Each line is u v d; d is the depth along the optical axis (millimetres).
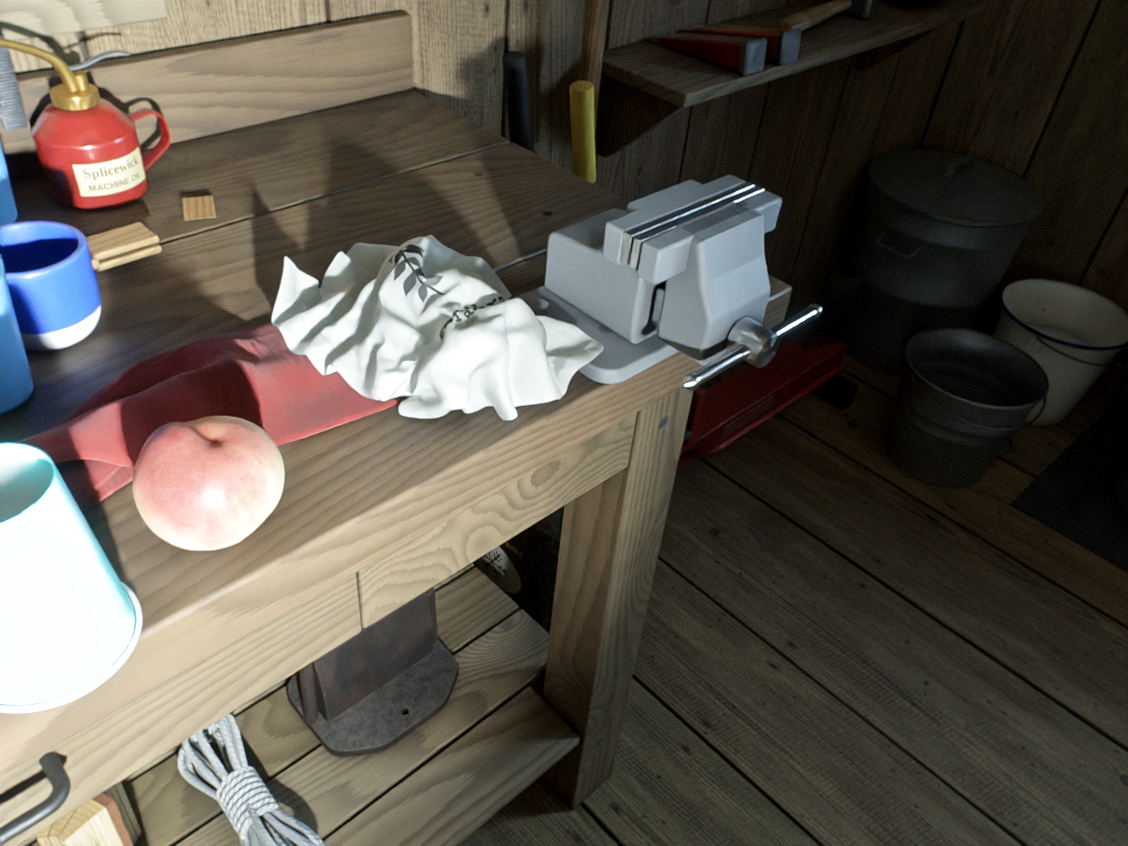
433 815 1128
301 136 1021
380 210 899
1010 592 1752
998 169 2160
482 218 901
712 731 1473
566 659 1175
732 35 1427
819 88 1893
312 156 983
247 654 648
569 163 1478
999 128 2221
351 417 648
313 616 678
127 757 616
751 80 1361
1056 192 2184
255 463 520
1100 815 1411
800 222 2142
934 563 1796
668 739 1456
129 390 629
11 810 568
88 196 845
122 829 861
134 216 854
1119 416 2211
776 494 1918
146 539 551
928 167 2118
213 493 503
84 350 691
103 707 506
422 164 988
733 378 2031
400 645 1225
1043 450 2096
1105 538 1879
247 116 1020
